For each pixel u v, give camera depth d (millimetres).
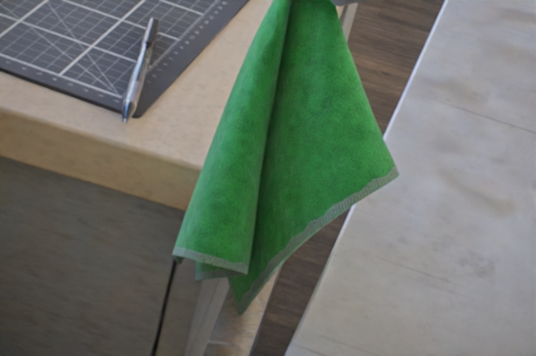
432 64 993
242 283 734
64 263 900
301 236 689
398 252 770
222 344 1118
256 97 691
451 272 765
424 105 933
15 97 853
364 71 2790
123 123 841
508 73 1009
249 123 690
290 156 693
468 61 1011
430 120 916
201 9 1017
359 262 752
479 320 731
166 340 912
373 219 793
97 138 837
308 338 684
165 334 910
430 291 744
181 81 921
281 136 699
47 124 838
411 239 784
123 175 843
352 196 678
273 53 691
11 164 877
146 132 853
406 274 753
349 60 687
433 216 812
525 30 1086
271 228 705
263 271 713
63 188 877
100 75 896
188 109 890
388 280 744
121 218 879
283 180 697
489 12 1101
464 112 938
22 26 929
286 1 692
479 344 712
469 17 1083
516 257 794
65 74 886
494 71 1007
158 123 866
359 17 3015
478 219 820
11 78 872
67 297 910
